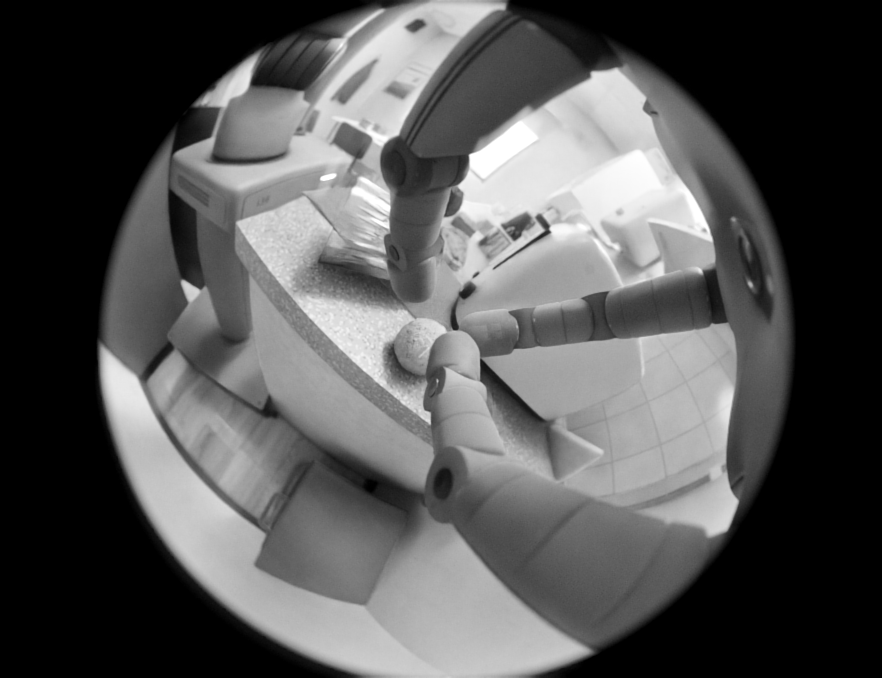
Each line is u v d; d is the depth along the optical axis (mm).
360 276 182
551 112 883
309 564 167
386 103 1169
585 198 787
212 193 78
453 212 390
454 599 171
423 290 101
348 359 144
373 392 162
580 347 184
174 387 275
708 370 151
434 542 348
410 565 304
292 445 643
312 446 708
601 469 248
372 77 763
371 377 148
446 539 341
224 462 364
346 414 230
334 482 333
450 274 306
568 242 151
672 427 177
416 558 321
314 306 136
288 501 240
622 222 427
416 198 53
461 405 62
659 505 111
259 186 128
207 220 123
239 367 422
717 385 119
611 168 591
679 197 226
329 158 238
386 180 50
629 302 57
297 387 254
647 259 431
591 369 198
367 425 226
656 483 145
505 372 234
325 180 275
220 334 389
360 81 702
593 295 73
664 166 388
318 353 157
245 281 310
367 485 775
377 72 705
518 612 95
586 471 270
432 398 76
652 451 187
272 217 126
